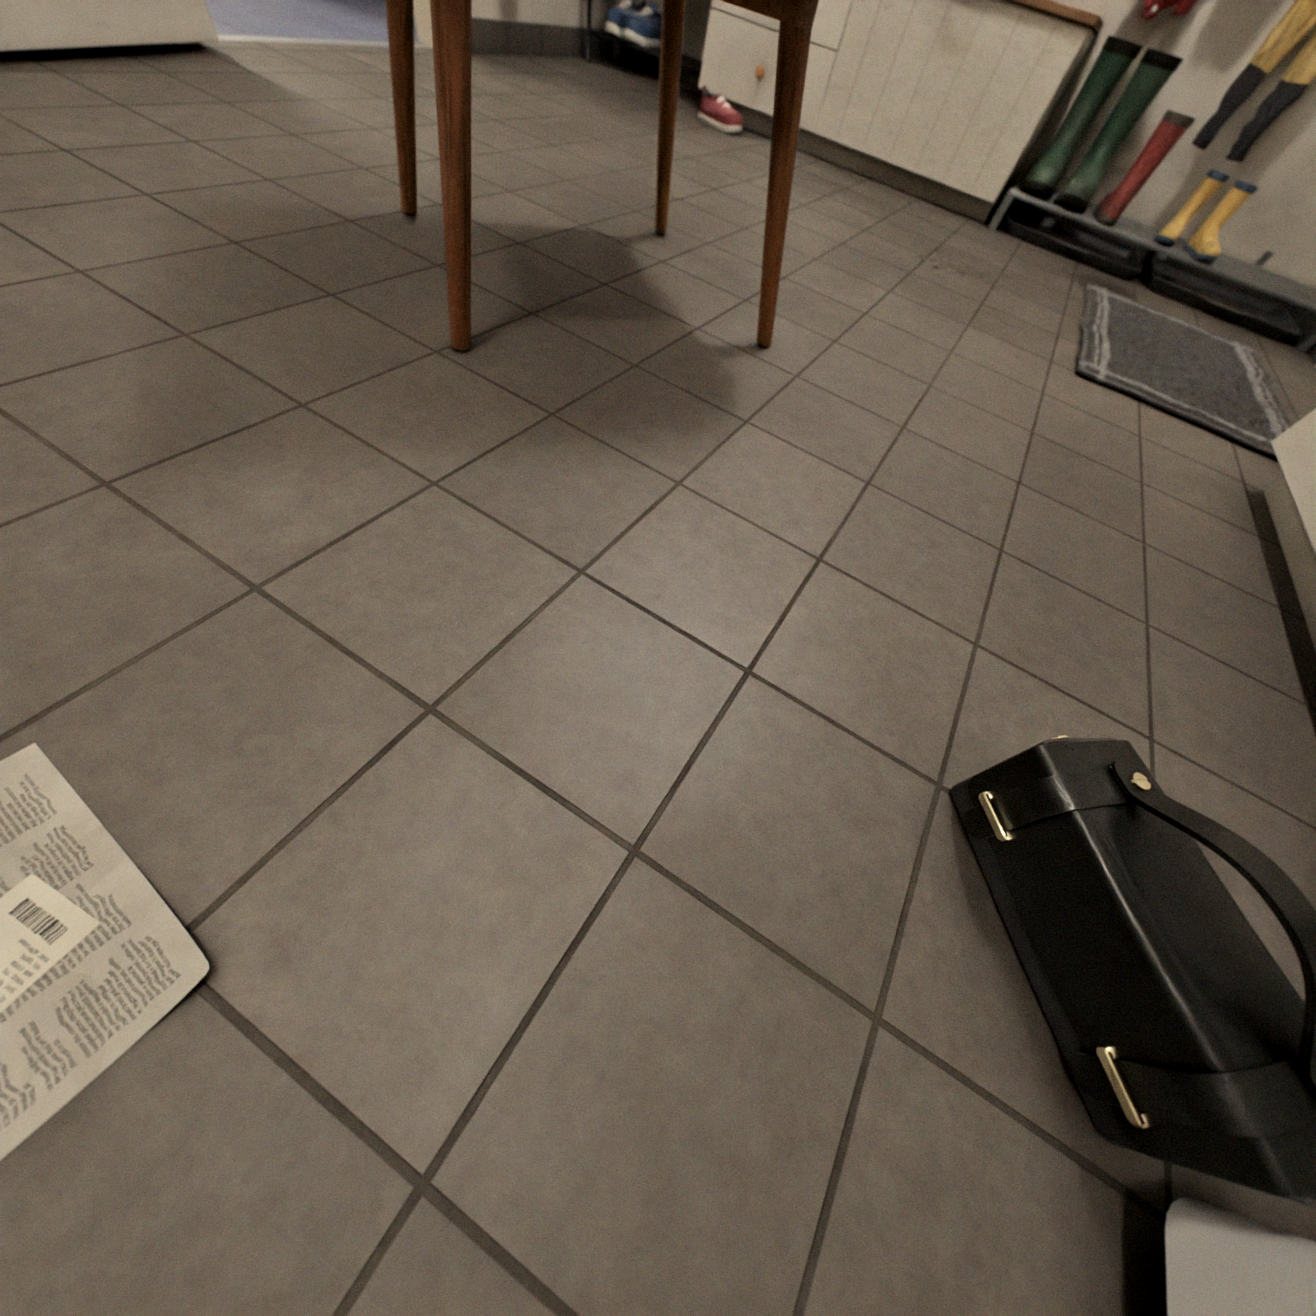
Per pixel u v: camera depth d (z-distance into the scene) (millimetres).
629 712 426
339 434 551
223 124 981
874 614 548
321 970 294
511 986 306
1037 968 353
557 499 557
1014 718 502
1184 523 796
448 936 314
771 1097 299
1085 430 926
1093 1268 283
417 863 333
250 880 311
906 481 713
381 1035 283
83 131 850
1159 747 516
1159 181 1712
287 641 404
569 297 840
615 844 363
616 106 1711
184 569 423
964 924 378
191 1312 220
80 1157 239
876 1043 325
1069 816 329
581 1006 307
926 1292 266
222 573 428
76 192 734
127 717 351
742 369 811
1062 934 332
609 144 1423
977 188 1671
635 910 342
